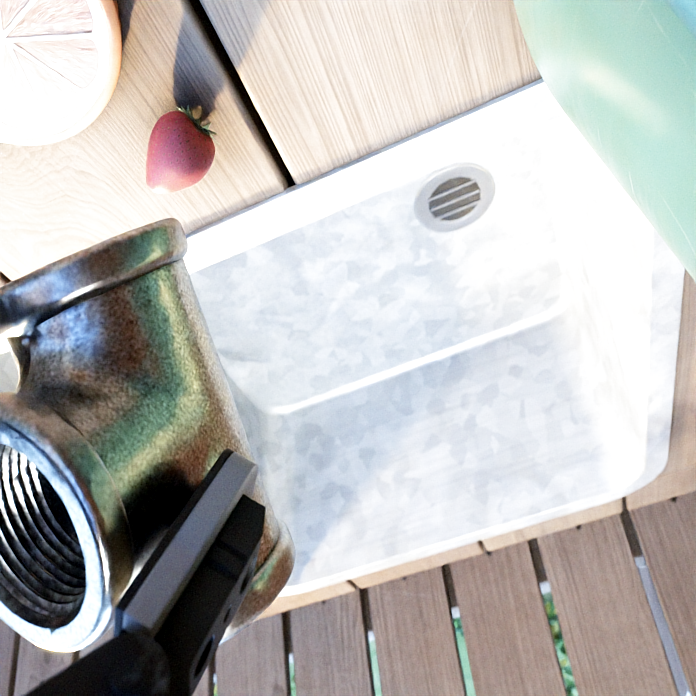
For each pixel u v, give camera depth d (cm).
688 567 68.9
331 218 55.0
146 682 9.8
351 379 73.0
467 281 63.5
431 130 28.3
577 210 51.1
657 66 12.5
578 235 53.8
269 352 67.3
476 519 64.1
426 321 67.2
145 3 22.9
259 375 70.0
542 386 66.9
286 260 57.9
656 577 69.5
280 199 29.8
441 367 71.4
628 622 68.6
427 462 67.9
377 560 65.9
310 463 72.3
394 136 28.5
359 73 26.0
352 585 71.0
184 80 25.2
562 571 72.9
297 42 24.7
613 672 67.2
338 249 57.8
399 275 61.5
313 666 77.9
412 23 24.8
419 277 62.1
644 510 72.7
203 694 81.0
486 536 64.6
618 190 38.7
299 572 68.0
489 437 66.8
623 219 39.6
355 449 71.2
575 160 46.6
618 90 13.8
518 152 52.7
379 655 75.8
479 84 27.2
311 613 80.7
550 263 63.3
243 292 60.2
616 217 41.0
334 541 68.1
